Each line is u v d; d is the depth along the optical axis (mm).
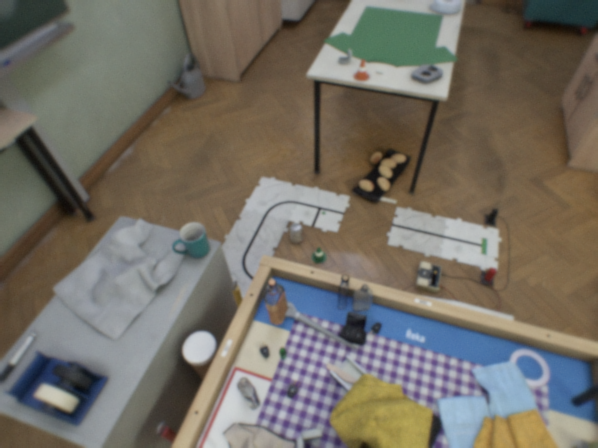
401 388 1055
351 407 970
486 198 2445
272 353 1145
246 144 2797
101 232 2301
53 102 2157
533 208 2390
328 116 2999
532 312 1954
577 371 1104
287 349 1152
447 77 1998
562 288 2038
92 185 2544
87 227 2326
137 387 1033
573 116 2671
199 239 1211
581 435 1002
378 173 2559
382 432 929
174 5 2925
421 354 1139
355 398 980
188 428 982
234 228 2305
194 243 1212
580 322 1918
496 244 2215
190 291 1203
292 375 1104
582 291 2026
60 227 2328
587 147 2481
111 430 964
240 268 2128
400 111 3032
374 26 2356
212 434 1011
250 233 2281
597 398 1057
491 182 2534
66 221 2357
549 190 2484
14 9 1725
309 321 1181
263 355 1127
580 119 2542
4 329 1921
